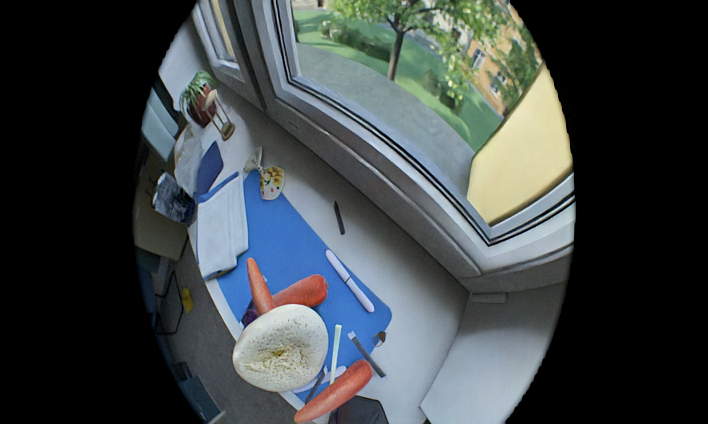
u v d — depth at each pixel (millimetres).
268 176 276
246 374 117
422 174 175
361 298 230
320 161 311
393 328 231
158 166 393
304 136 243
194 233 239
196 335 680
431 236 190
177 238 754
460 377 149
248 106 359
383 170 181
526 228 87
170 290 708
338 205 287
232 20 103
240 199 268
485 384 93
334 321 228
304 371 170
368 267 259
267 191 274
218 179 286
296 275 244
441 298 247
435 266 265
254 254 246
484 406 68
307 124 209
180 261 855
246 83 235
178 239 769
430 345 220
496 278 130
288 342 153
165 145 225
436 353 215
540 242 62
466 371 146
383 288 250
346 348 215
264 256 248
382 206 231
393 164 178
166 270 756
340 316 231
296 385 163
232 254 223
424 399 184
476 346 159
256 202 275
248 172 295
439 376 196
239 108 358
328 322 227
